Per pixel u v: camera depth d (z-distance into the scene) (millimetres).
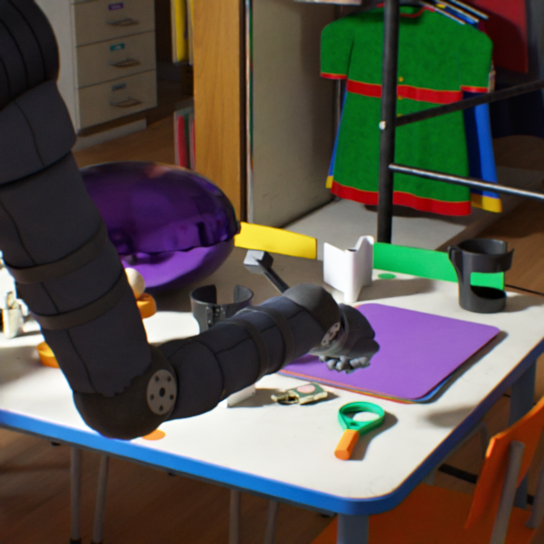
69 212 1055
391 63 2393
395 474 1511
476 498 1650
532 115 4496
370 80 4153
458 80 4019
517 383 2076
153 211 1957
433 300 2082
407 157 4161
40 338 1916
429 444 1586
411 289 2132
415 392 1713
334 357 1621
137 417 1144
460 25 3962
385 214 2486
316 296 1407
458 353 1844
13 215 1041
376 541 1885
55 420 1647
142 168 2050
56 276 1069
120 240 1940
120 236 1939
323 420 1650
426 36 4020
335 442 1590
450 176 2371
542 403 1720
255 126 4076
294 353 1356
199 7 3923
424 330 1930
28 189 1030
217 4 3890
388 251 2389
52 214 1046
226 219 2040
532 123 4504
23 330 1936
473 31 3957
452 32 3985
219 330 1287
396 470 1520
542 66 4581
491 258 1984
